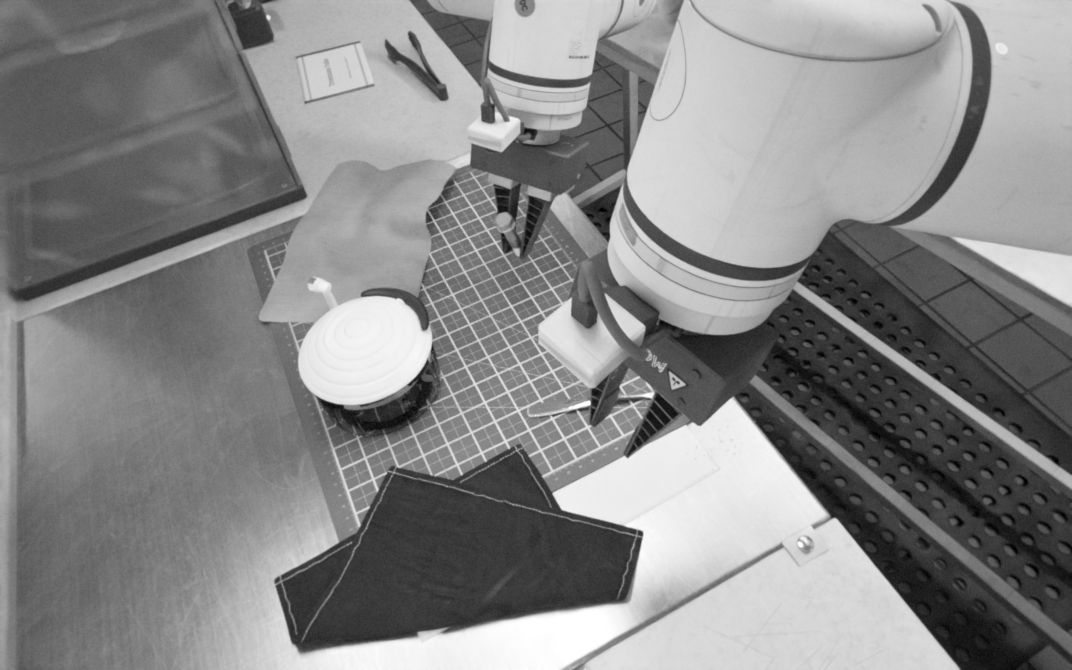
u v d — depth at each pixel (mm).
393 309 724
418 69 1146
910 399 1719
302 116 1123
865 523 1536
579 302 328
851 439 1664
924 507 1548
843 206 317
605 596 608
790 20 258
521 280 859
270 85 1188
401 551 654
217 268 919
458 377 776
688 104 301
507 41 672
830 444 1440
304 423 754
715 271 335
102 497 721
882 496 1366
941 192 303
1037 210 310
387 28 1278
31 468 749
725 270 334
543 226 916
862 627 573
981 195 304
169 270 924
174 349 838
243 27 1236
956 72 285
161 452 749
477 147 755
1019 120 289
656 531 653
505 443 720
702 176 310
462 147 1039
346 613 613
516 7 653
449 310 838
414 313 733
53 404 800
